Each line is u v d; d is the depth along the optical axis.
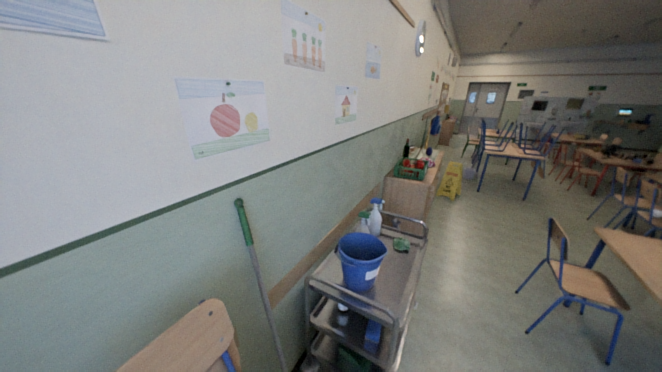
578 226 3.154
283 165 0.950
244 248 0.852
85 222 0.455
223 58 0.633
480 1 3.805
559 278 1.564
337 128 1.297
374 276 1.086
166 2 0.496
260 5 0.700
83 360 0.498
